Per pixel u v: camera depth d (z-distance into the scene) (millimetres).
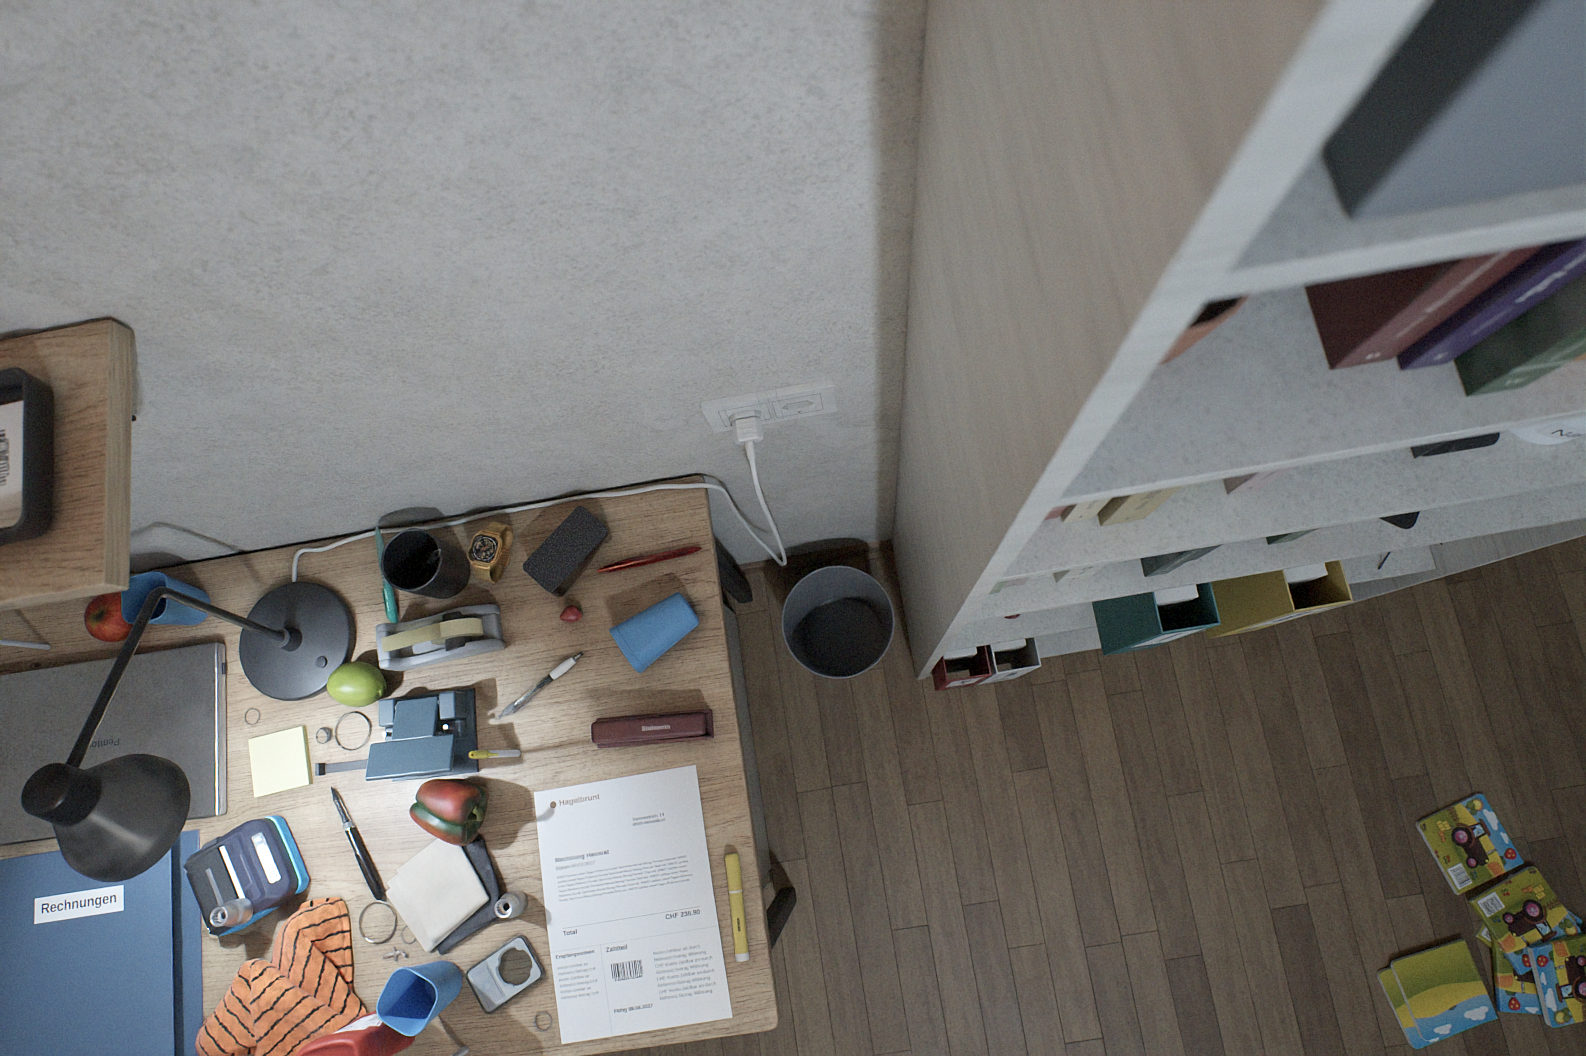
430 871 1214
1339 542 1102
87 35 464
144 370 800
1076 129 304
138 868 921
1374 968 1755
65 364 698
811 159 660
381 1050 1060
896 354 1022
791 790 1921
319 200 619
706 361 964
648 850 1201
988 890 1846
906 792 1901
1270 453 553
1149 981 1784
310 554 1336
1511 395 548
